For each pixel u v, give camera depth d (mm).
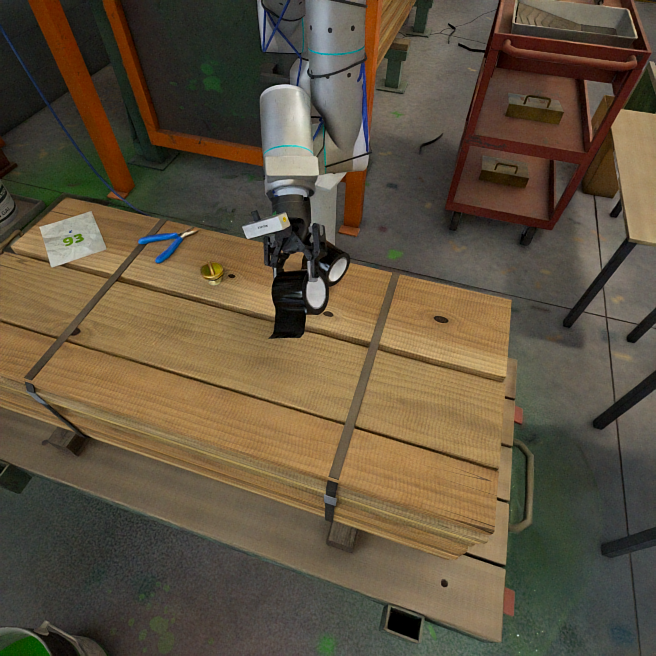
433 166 2542
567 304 1904
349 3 683
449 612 928
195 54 1867
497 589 955
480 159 2285
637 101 2289
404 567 979
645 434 1537
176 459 956
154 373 862
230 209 2277
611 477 1443
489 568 980
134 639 1162
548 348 1759
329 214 1415
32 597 1217
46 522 1337
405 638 912
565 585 1251
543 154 1702
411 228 2201
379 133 2761
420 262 2052
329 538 955
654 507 1386
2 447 1137
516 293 1940
